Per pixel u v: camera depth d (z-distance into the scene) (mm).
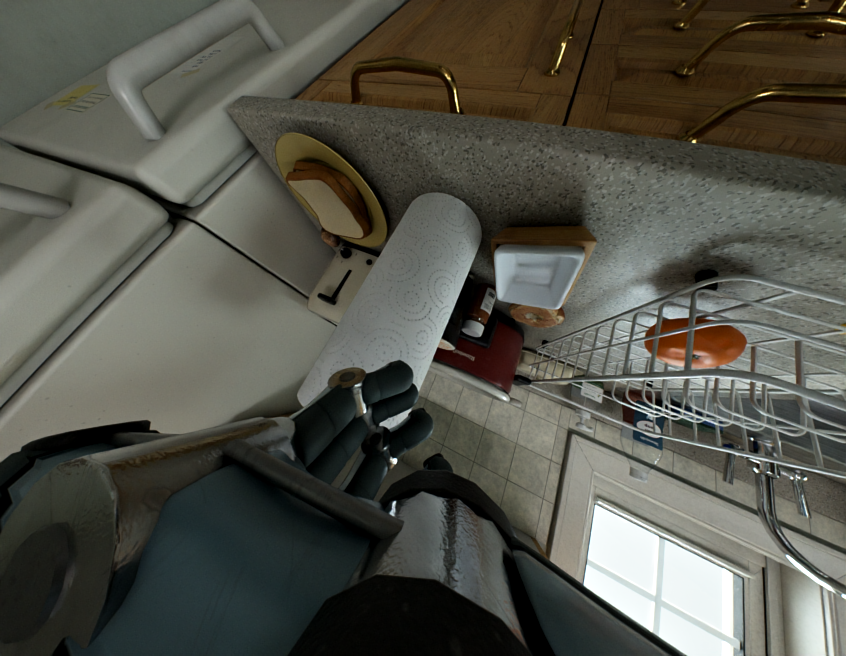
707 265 178
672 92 215
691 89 213
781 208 127
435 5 417
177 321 288
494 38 315
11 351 180
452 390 675
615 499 586
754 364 203
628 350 221
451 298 218
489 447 604
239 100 251
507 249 208
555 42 286
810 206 121
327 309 385
